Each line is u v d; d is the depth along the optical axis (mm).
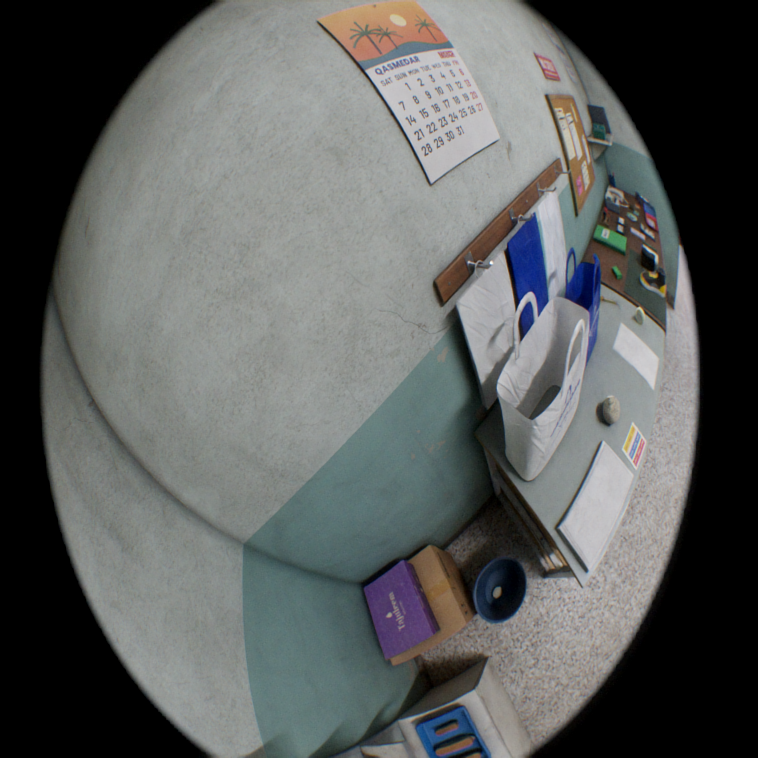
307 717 235
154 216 184
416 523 838
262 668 293
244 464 453
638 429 223
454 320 494
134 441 302
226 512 491
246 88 161
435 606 700
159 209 185
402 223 367
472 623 781
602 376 404
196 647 184
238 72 132
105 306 166
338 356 433
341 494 599
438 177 339
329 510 613
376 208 342
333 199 314
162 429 336
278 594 548
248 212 273
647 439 177
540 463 427
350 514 654
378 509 692
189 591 281
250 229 286
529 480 480
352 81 218
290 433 464
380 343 453
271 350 381
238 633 324
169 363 301
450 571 870
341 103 237
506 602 729
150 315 249
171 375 311
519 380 473
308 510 584
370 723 309
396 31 157
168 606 192
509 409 389
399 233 374
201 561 378
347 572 849
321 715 266
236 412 399
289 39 128
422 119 277
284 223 304
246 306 333
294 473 512
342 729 246
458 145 315
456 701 316
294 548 648
